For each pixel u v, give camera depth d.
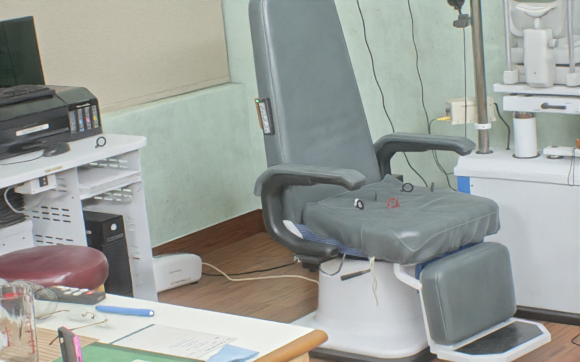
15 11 4.880
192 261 5.257
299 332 2.634
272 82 4.321
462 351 4.118
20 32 4.623
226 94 5.743
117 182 4.327
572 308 4.553
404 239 4.061
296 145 4.369
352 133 4.552
